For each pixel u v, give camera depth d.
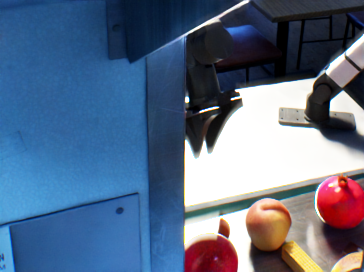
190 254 0.844
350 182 1.010
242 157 1.276
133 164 0.532
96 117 0.499
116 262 0.561
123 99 0.503
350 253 0.947
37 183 0.499
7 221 0.500
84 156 0.508
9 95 0.460
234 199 1.159
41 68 0.463
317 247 0.970
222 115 0.994
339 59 1.339
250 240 0.980
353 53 1.307
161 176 0.545
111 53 0.478
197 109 0.970
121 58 0.485
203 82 0.970
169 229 0.573
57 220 0.516
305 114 1.439
